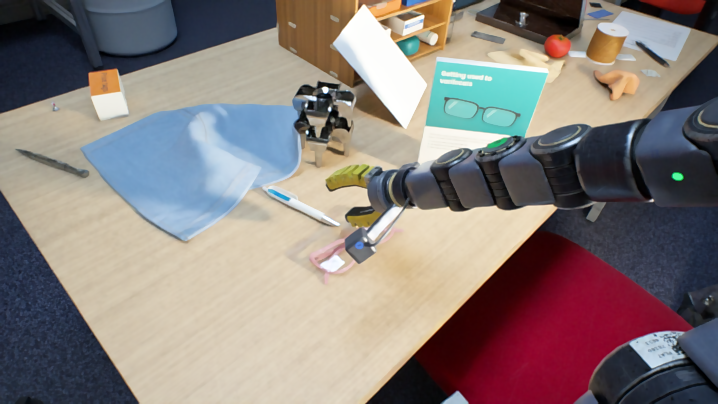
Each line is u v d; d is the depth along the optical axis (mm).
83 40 2269
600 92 978
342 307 547
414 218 665
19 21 2749
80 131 774
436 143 690
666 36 1230
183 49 2597
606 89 990
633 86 959
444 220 665
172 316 525
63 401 1147
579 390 759
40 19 2725
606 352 815
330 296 557
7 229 1549
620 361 177
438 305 557
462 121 658
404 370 1259
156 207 648
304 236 627
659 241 1682
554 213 1761
